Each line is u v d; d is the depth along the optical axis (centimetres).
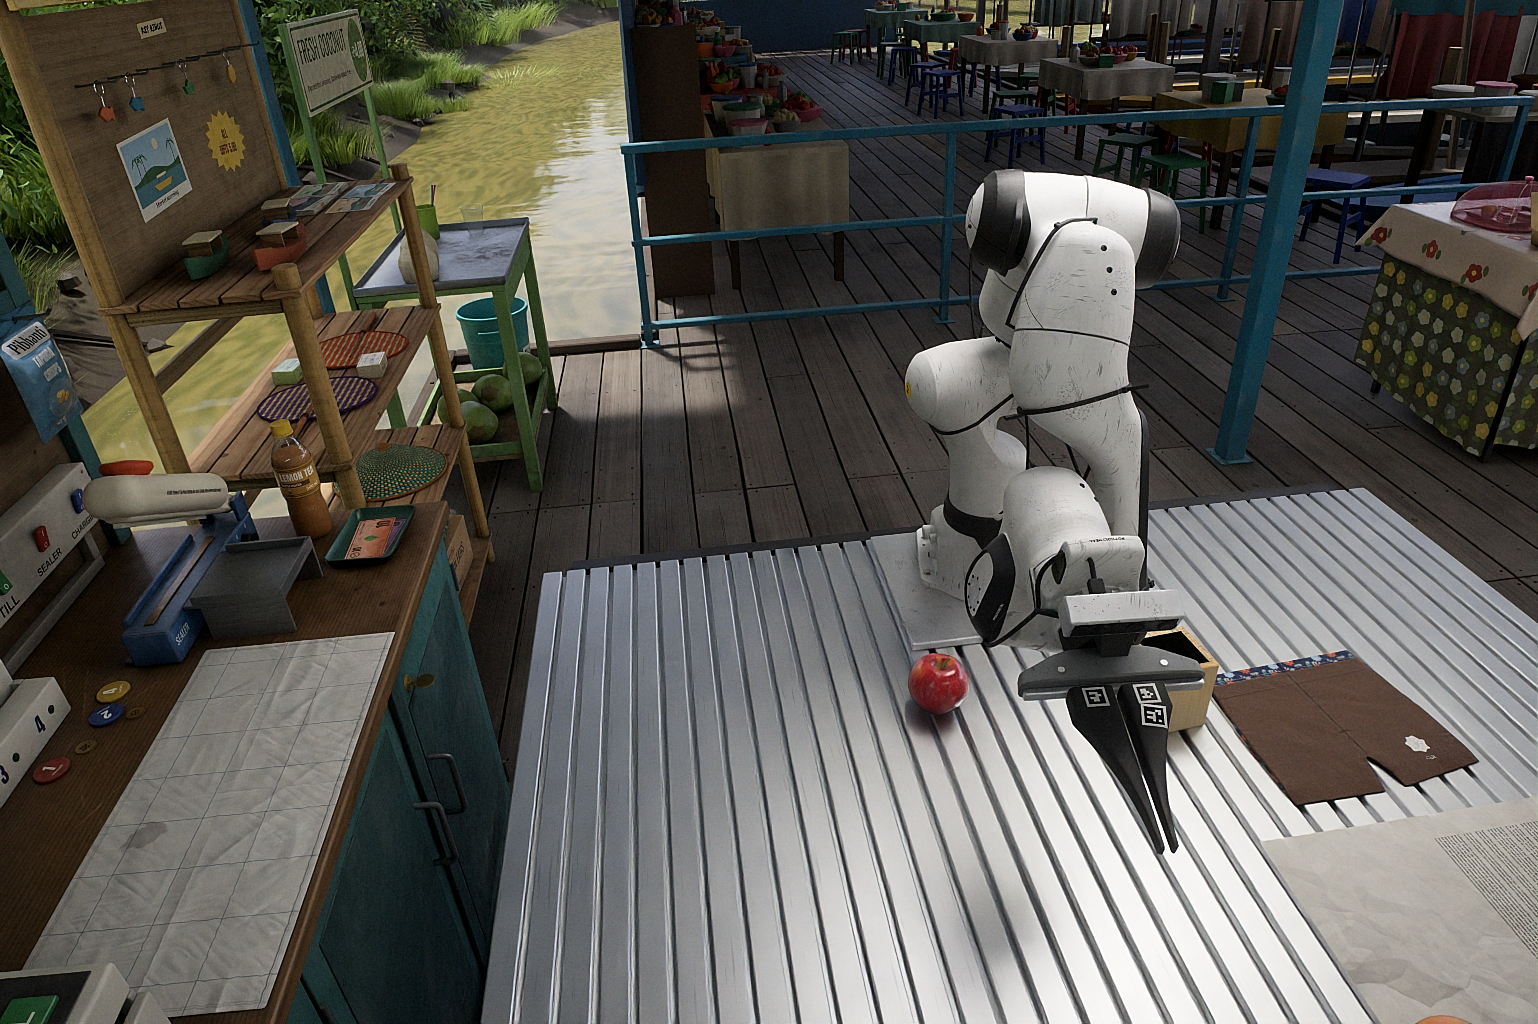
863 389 423.8
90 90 166.9
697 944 97.1
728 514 337.0
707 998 91.9
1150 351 447.3
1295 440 365.5
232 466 191.8
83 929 98.9
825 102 1158.1
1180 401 399.4
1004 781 113.9
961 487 136.1
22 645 139.1
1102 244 88.0
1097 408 89.4
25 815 113.1
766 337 482.9
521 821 111.9
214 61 217.0
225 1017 90.1
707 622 143.3
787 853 106.4
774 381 435.0
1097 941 95.1
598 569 156.6
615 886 103.6
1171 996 89.7
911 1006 91.5
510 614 292.2
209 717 127.1
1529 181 335.0
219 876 104.5
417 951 138.5
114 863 106.4
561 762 119.8
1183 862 102.7
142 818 112.1
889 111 1079.5
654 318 500.0
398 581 153.5
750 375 442.3
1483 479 334.5
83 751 122.1
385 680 132.9
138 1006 81.3
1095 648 78.5
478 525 308.8
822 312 480.7
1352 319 472.6
